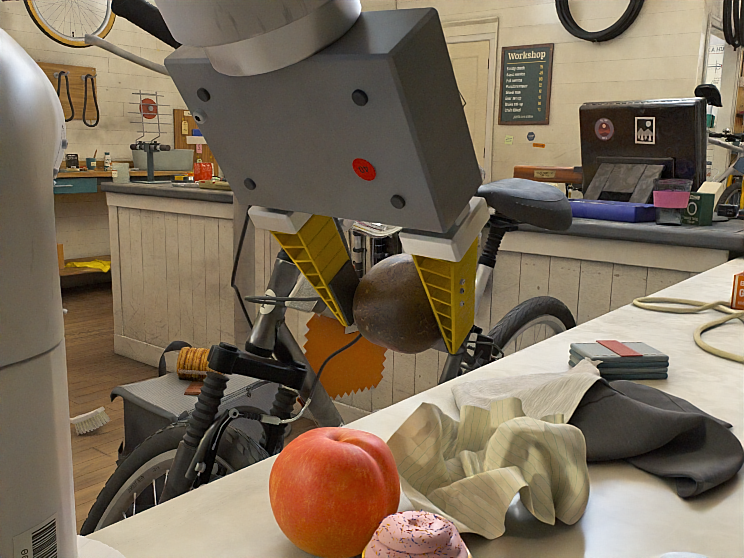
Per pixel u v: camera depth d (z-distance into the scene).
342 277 0.379
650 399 0.725
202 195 3.092
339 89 0.257
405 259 0.369
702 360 0.912
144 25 0.855
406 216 0.287
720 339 1.017
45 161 0.220
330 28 0.253
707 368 0.878
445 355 2.451
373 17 0.262
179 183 3.308
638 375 0.826
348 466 0.432
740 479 0.579
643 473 0.586
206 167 3.413
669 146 2.214
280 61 0.252
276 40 0.247
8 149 0.202
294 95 0.272
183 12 0.239
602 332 1.044
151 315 3.522
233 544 0.470
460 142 0.279
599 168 2.396
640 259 1.979
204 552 0.460
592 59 5.823
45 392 0.227
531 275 2.210
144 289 3.531
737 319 1.144
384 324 0.352
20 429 0.218
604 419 0.622
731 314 1.120
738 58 6.149
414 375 2.547
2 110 0.201
